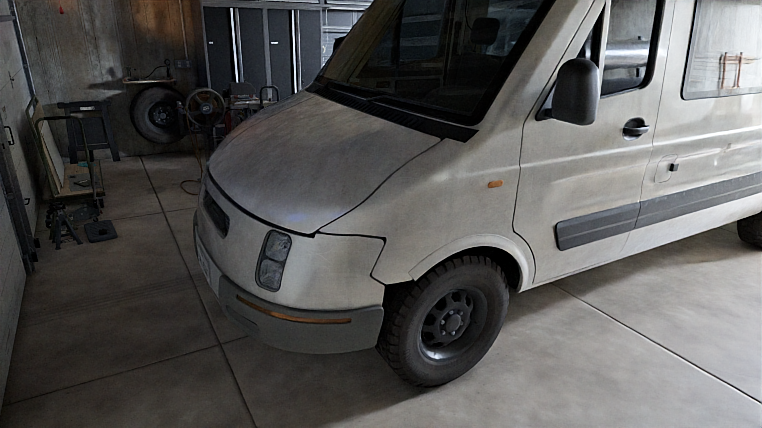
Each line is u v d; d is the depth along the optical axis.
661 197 3.015
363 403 2.495
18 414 2.370
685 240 4.502
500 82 2.201
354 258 2.067
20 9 5.570
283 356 2.824
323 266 2.074
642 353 2.933
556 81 2.102
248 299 2.254
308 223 2.078
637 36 2.541
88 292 3.412
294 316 2.151
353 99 2.945
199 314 3.197
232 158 2.764
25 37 5.676
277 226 2.162
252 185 2.401
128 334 2.979
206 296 3.402
